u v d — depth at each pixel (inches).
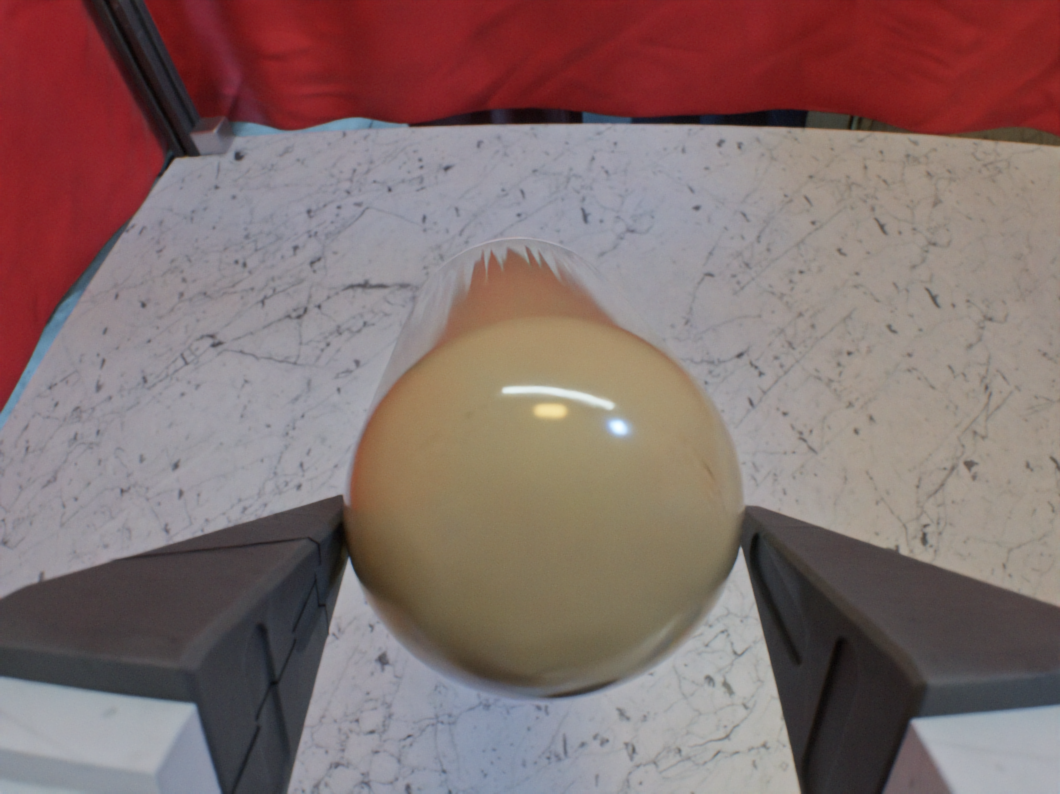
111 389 19.07
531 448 3.26
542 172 22.57
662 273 19.40
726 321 18.18
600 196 21.58
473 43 22.93
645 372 3.55
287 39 22.87
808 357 17.25
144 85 23.06
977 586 3.02
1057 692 2.23
